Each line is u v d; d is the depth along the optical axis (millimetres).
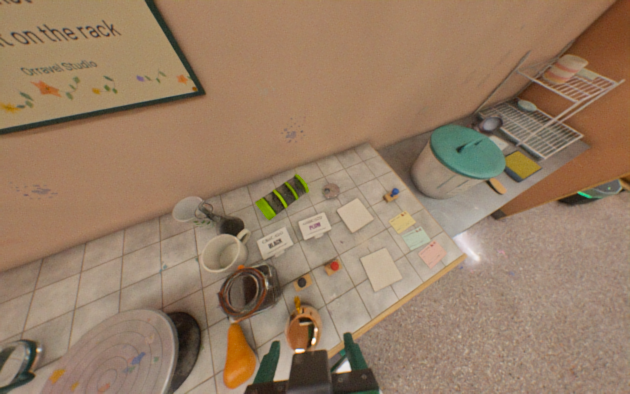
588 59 925
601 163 1009
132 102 299
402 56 497
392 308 461
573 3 673
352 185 658
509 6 533
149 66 274
